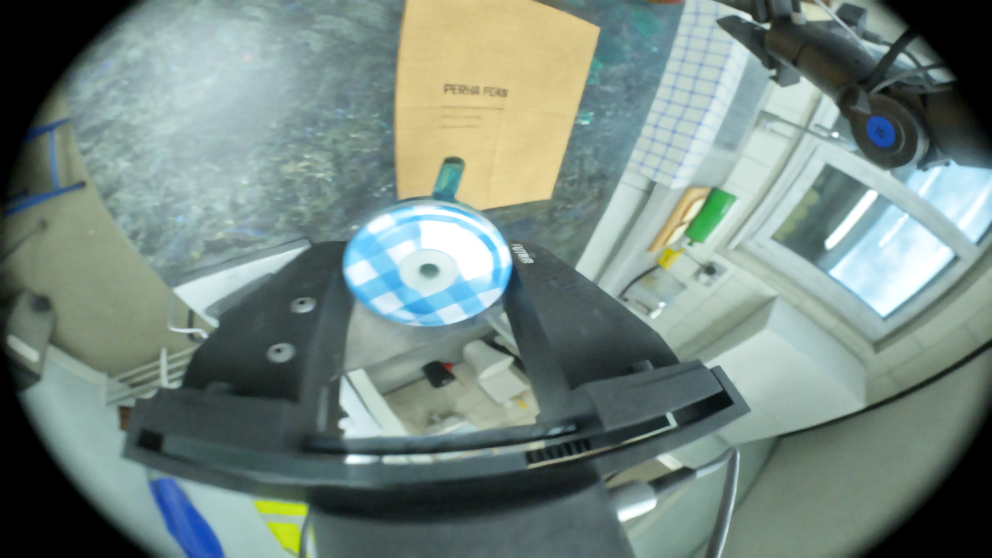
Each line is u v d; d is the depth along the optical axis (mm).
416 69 153
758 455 903
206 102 85
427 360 2683
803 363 637
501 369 2894
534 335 75
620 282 975
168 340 764
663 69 281
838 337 694
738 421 915
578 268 1039
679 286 1078
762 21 67
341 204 219
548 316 73
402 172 228
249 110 111
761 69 455
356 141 182
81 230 270
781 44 72
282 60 95
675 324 1425
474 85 191
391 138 198
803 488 449
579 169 377
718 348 1051
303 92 125
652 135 542
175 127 81
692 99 417
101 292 414
